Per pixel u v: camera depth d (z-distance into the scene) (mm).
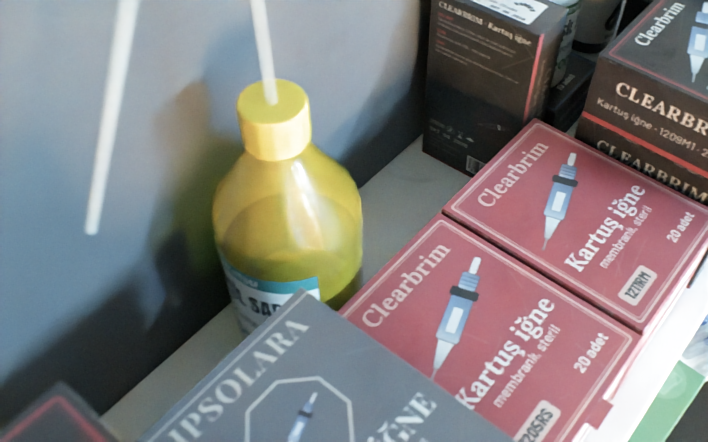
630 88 402
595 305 371
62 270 330
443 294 372
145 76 312
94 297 355
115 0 281
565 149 439
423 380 300
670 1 436
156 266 382
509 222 402
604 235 397
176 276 400
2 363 329
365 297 370
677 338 443
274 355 306
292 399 294
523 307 367
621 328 360
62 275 331
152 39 305
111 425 403
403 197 513
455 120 497
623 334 358
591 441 401
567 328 360
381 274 379
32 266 314
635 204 412
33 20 258
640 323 362
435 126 514
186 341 440
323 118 438
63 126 291
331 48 409
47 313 335
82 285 345
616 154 438
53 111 284
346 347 309
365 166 511
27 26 258
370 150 505
